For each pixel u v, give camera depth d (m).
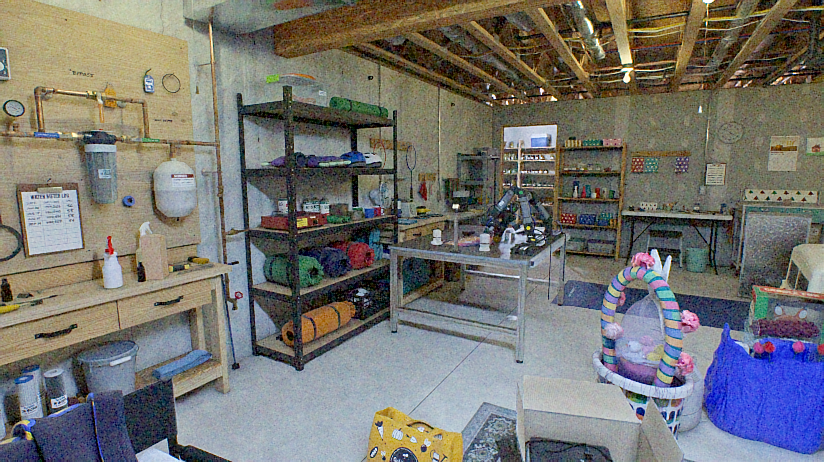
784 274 3.780
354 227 3.003
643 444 1.271
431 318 3.027
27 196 1.692
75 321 1.662
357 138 3.705
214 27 2.436
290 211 2.471
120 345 2.025
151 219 2.168
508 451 1.837
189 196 2.136
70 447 0.726
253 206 2.780
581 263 5.618
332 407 2.210
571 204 6.263
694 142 5.359
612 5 2.571
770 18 2.727
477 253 2.843
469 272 4.310
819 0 2.649
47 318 1.578
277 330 3.041
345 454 1.838
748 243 3.951
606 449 1.312
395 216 3.475
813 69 4.574
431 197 5.039
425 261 4.139
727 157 5.195
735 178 5.179
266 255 2.906
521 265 2.622
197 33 2.347
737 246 5.256
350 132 3.614
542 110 6.308
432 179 4.990
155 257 1.959
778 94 4.852
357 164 3.132
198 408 2.191
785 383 1.787
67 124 1.814
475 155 5.515
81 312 1.679
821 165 4.728
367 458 1.675
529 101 6.240
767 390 1.830
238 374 2.568
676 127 5.442
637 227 5.836
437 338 3.127
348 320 3.136
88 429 0.787
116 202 2.015
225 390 2.338
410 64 4.084
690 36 3.144
